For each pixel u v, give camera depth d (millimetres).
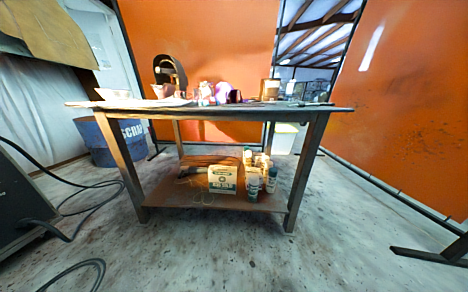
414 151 866
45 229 796
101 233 867
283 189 1225
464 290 702
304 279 663
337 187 1275
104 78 2634
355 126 1222
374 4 1178
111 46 2398
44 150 1495
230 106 593
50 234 845
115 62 2494
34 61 1457
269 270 685
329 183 1326
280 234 844
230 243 790
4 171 665
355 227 916
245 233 844
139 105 511
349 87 1313
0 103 1273
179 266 697
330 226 910
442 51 806
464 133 727
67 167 1591
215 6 1218
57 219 834
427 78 841
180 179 1058
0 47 1159
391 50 1018
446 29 807
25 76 1392
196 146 2192
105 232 871
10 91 1315
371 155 1089
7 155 671
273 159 1778
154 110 578
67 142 1652
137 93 2737
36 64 1464
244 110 503
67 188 1261
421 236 902
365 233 885
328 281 665
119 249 779
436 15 852
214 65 1393
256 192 809
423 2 910
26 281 699
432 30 854
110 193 1183
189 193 912
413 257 786
